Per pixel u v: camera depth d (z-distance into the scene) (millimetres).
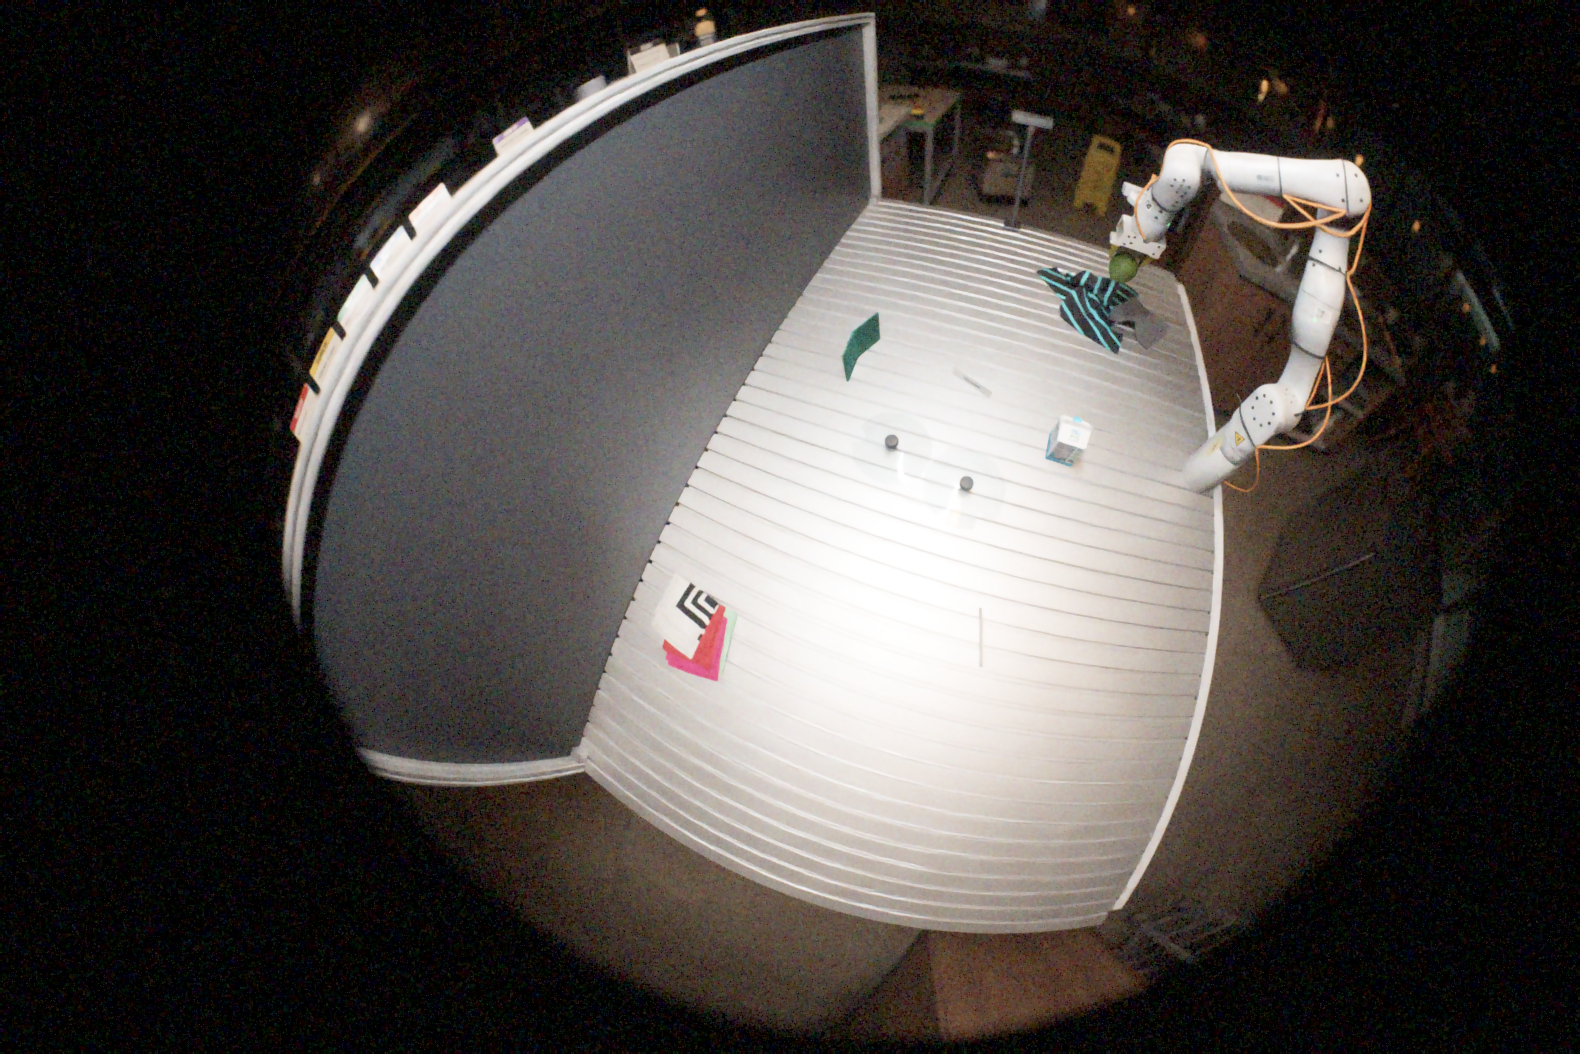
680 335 633
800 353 928
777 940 404
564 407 419
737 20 3852
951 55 3801
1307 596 835
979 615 603
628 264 470
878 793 435
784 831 381
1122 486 723
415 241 138
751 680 545
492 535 306
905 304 1021
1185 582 598
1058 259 1127
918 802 423
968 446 787
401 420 170
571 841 497
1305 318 371
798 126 748
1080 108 4171
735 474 761
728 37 3722
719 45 404
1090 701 502
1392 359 772
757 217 742
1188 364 897
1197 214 1333
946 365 899
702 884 562
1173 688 484
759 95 584
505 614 314
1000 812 400
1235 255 1049
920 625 603
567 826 551
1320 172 244
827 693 539
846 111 921
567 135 268
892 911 273
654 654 554
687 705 507
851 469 765
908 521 710
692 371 693
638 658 545
